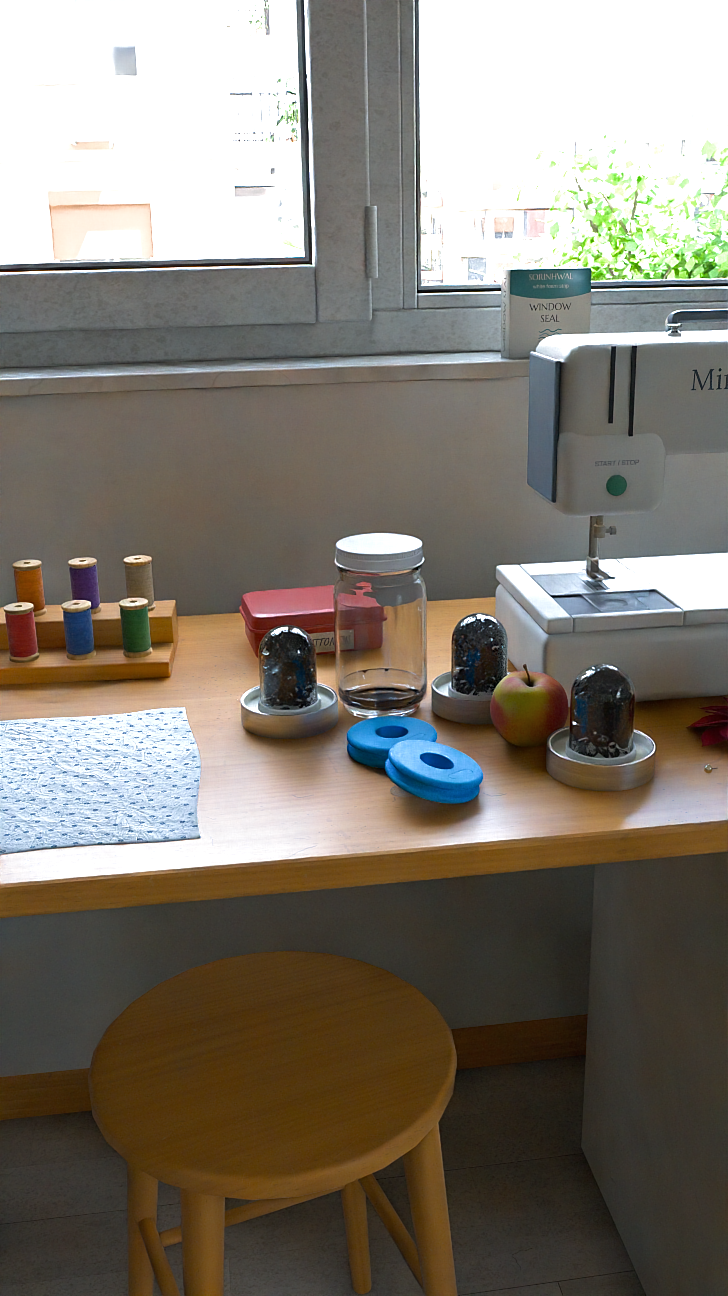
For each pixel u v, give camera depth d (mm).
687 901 1166
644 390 977
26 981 1600
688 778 904
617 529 1524
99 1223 1474
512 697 938
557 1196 1504
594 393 971
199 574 1463
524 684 947
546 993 1729
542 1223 1463
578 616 996
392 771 874
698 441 998
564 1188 1516
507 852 817
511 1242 1436
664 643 1010
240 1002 1140
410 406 1437
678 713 1024
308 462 1440
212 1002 1140
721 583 1080
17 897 774
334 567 1485
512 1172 1544
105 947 1602
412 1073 1039
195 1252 965
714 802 865
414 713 1034
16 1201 1510
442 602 1337
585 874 1676
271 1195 930
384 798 881
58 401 1376
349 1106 1001
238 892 797
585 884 1682
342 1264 1410
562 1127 1620
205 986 1165
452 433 1455
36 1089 1648
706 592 1054
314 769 931
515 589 1084
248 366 1396
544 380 1005
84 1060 1651
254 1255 1424
